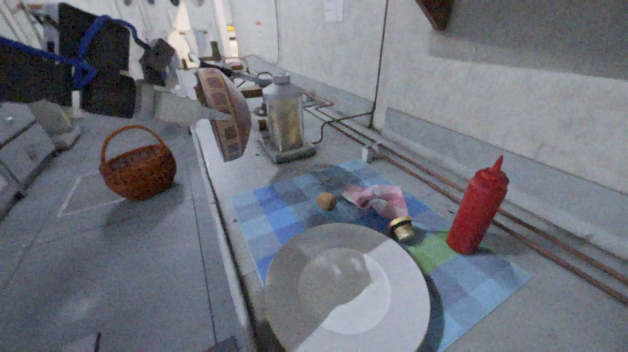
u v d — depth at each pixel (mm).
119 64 302
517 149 574
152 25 3375
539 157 540
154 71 338
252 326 356
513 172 590
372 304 383
